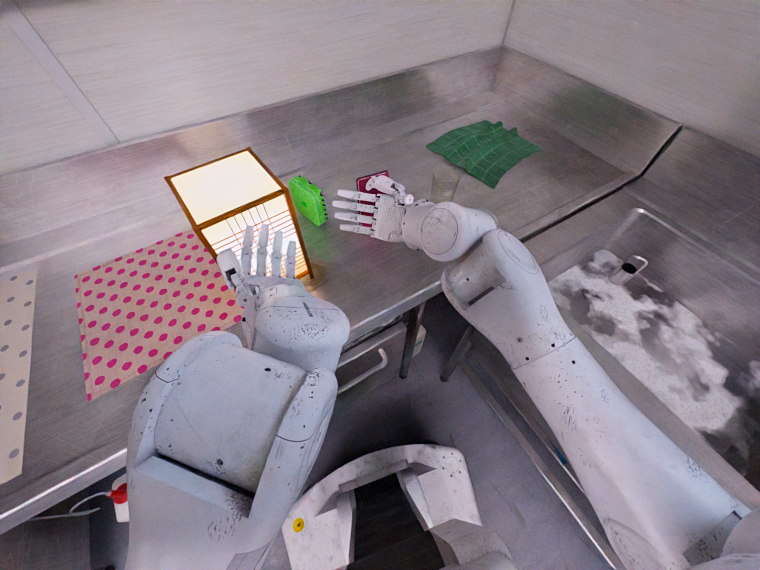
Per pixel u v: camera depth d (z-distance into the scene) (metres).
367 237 0.753
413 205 0.443
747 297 0.702
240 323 0.616
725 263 0.712
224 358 0.184
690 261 0.768
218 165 0.515
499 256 0.333
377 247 0.734
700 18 0.672
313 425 0.163
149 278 0.679
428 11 0.874
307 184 0.709
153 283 0.671
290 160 0.921
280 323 0.219
